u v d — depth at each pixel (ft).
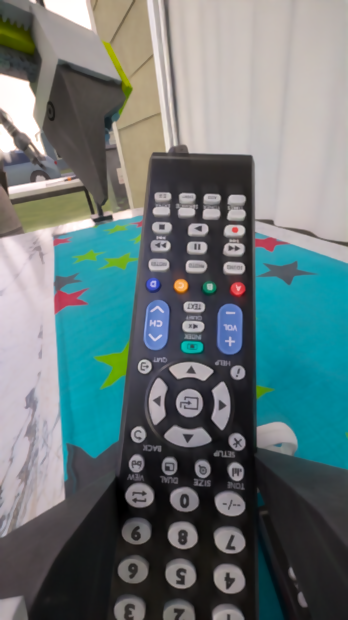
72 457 0.575
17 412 0.706
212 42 1.767
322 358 0.708
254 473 0.275
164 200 0.353
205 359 0.303
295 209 1.551
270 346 0.763
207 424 0.285
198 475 0.271
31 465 0.577
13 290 1.399
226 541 0.257
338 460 0.495
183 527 0.261
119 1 3.204
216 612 0.245
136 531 0.261
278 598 0.351
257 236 1.565
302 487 0.182
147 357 0.306
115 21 3.486
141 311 0.320
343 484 0.177
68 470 0.553
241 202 0.348
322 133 1.280
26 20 0.402
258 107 1.531
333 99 1.183
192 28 1.894
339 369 0.664
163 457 0.280
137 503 0.267
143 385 0.299
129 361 0.309
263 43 1.373
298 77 1.258
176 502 0.266
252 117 1.614
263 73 1.432
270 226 1.696
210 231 0.343
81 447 0.592
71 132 0.435
